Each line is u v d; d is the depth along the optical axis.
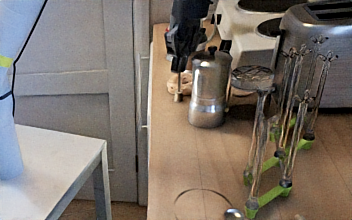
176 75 1.044
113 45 1.577
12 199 1.075
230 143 0.815
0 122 1.053
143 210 1.942
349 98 0.806
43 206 1.029
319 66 0.791
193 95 0.866
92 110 1.782
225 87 0.830
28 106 1.866
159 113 0.960
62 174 1.125
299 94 0.835
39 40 1.667
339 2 0.831
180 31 0.880
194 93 0.859
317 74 0.800
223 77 0.810
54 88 1.759
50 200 1.043
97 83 1.688
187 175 0.759
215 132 0.856
